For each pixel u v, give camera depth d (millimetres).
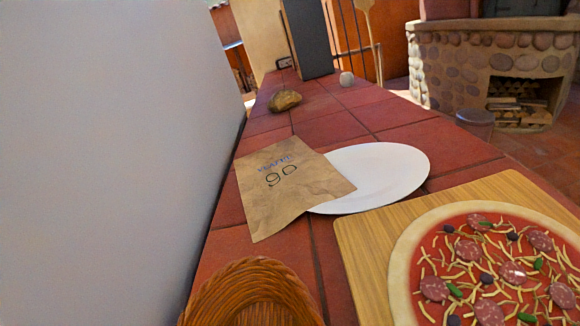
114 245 254
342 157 485
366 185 392
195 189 525
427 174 348
